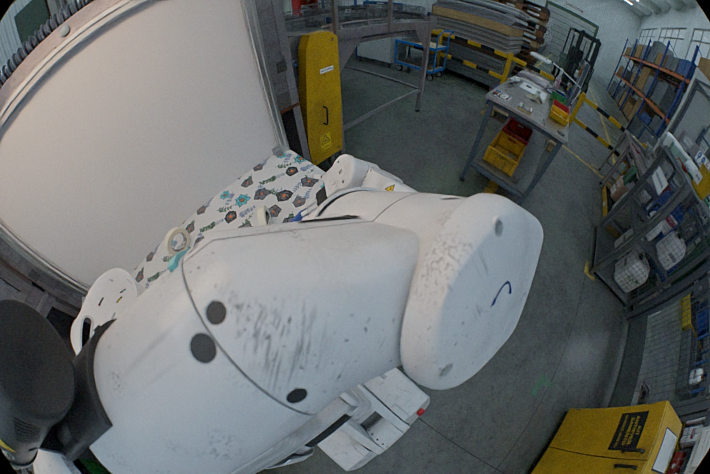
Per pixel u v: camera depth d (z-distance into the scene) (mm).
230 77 674
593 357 1052
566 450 577
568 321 1257
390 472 877
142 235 733
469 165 1840
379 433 767
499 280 91
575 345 1145
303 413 71
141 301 66
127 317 61
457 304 76
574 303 1324
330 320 72
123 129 467
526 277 123
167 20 351
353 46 1394
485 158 1793
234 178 991
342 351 73
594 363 1023
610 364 968
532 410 967
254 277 69
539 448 791
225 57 603
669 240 662
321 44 1066
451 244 78
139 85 428
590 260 1508
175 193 782
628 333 1001
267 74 746
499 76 2762
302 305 69
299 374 65
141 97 459
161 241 831
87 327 928
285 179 985
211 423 51
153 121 547
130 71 372
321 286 73
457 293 75
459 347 83
